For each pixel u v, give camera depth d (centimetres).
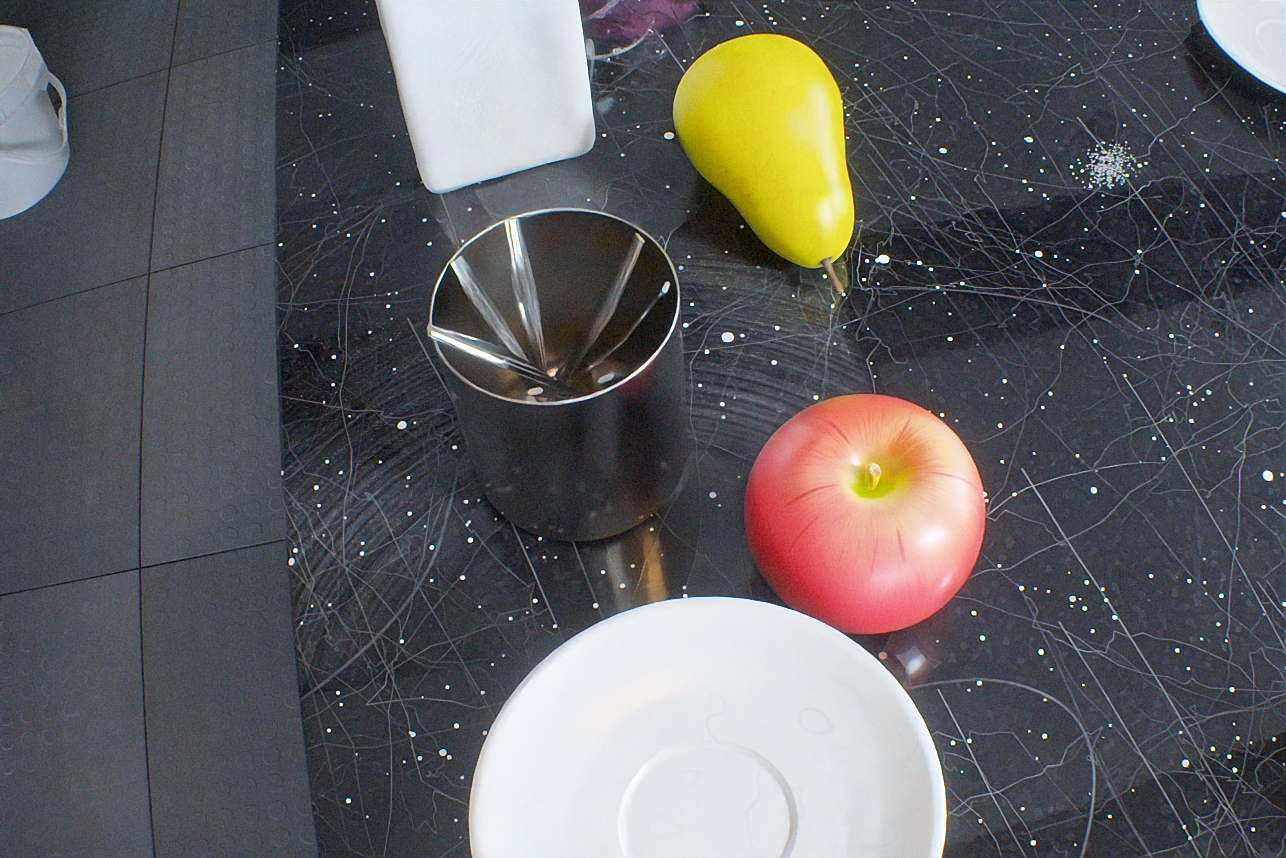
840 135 47.1
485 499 43.9
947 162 51.5
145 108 196.8
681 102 47.4
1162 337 46.1
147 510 153.4
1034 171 51.1
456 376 36.4
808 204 45.7
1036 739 38.0
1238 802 36.0
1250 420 43.8
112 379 165.3
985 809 36.9
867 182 51.0
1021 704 38.7
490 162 51.3
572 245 41.0
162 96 198.1
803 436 37.0
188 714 138.0
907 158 51.7
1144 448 43.5
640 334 43.8
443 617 41.5
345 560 42.9
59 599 146.8
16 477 157.3
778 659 31.8
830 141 46.5
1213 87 53.9
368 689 40.2
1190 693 38.3
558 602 41.6
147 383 164.5
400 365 47.2
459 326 40.7
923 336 46.7
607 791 30.6
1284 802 35.8
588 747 31.1
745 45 46.2
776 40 46.6
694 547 42.5
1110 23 56.5
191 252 177.2
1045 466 43.3
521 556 42.6
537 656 40.6
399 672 40.5
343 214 51.7
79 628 144.5
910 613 36.4
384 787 38.4
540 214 39.7
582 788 30.6
